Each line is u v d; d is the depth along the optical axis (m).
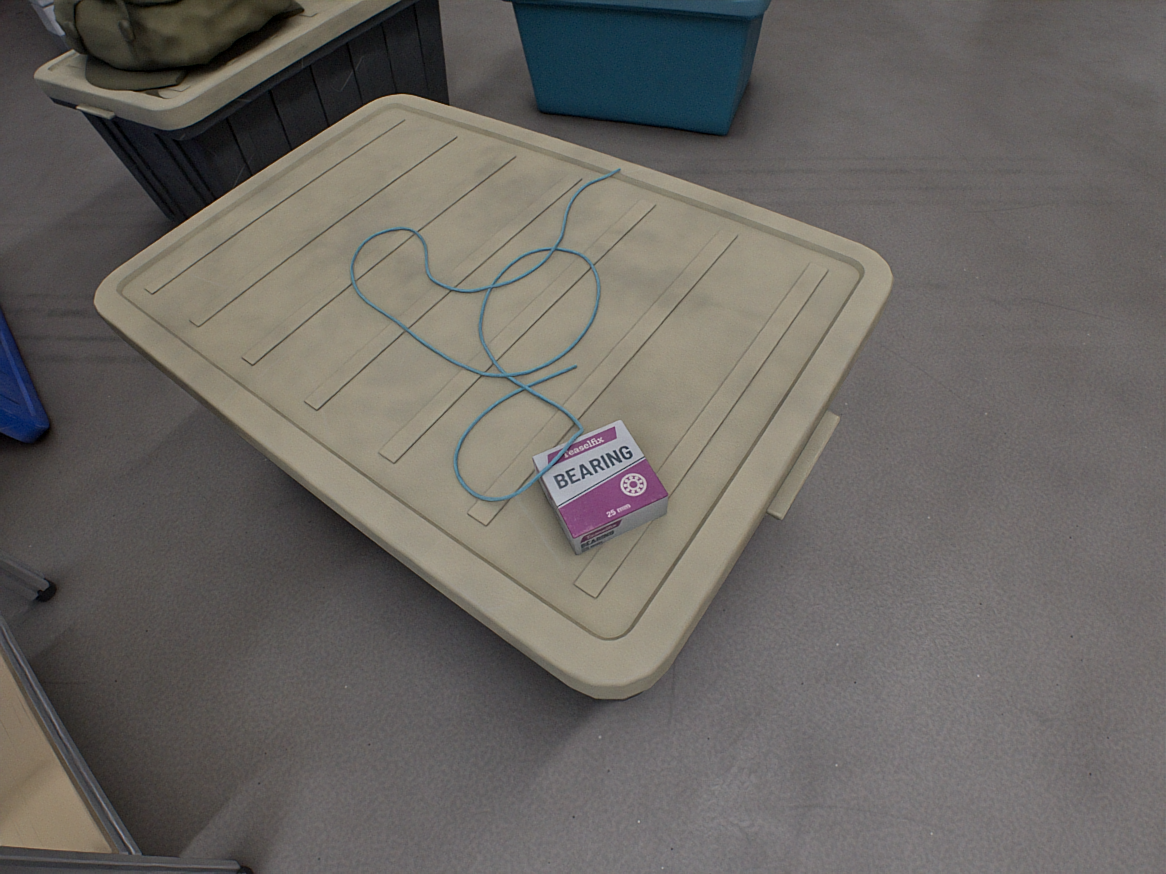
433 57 1.426
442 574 0.456
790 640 0.787
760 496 0.476
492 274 0.649
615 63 1.386
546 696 0.767
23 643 0.838
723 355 0.566
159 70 1.049
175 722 0.767
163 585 0.881
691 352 0.571
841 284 0.611
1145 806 0.640
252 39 1.088
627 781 0.706
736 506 0.473
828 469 0.926
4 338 1.173
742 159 1.401
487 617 0.440
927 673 0.749
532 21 1.360
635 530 0.471
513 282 0.640
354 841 0.682
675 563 0.452
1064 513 0.856
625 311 0.606
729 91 1.353
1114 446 0.913
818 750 0.710
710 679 0.766
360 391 0.569
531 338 0.593
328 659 0.808
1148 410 0.947
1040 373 1.004
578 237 0.675
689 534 0.468
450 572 0.456
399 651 0.810
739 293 0.611
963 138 1.420
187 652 0.821
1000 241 1.199
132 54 0.964
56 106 1.896
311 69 1.152
